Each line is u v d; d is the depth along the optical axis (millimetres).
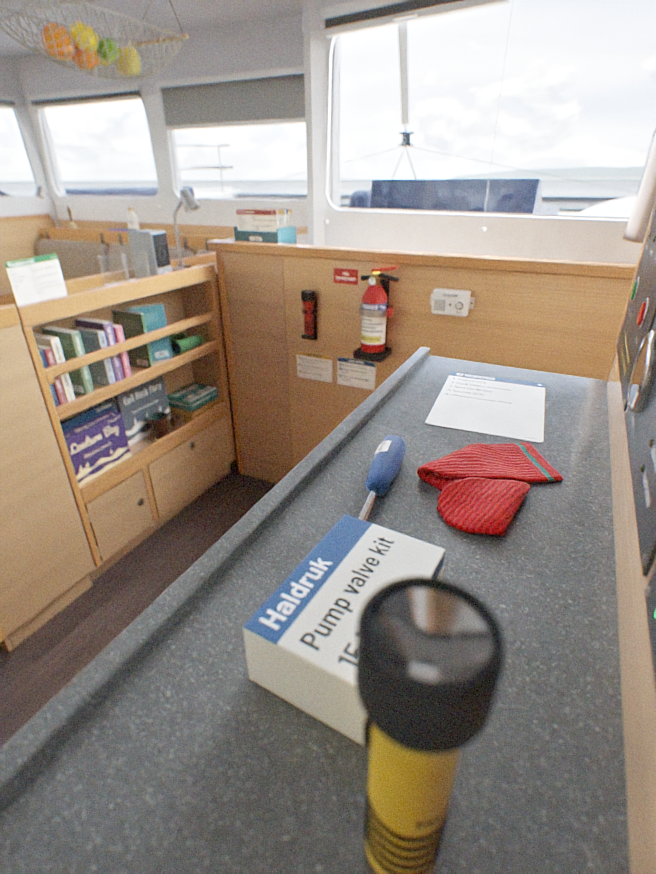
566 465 550
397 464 517
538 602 373
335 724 284
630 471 416
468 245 1501
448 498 479
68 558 1484
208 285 1822
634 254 1262
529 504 485
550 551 424
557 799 254
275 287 1736
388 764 175
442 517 464
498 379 783
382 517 467
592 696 305
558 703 301
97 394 1457
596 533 445
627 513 405
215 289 1835
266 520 448
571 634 346
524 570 403
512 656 331
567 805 252
